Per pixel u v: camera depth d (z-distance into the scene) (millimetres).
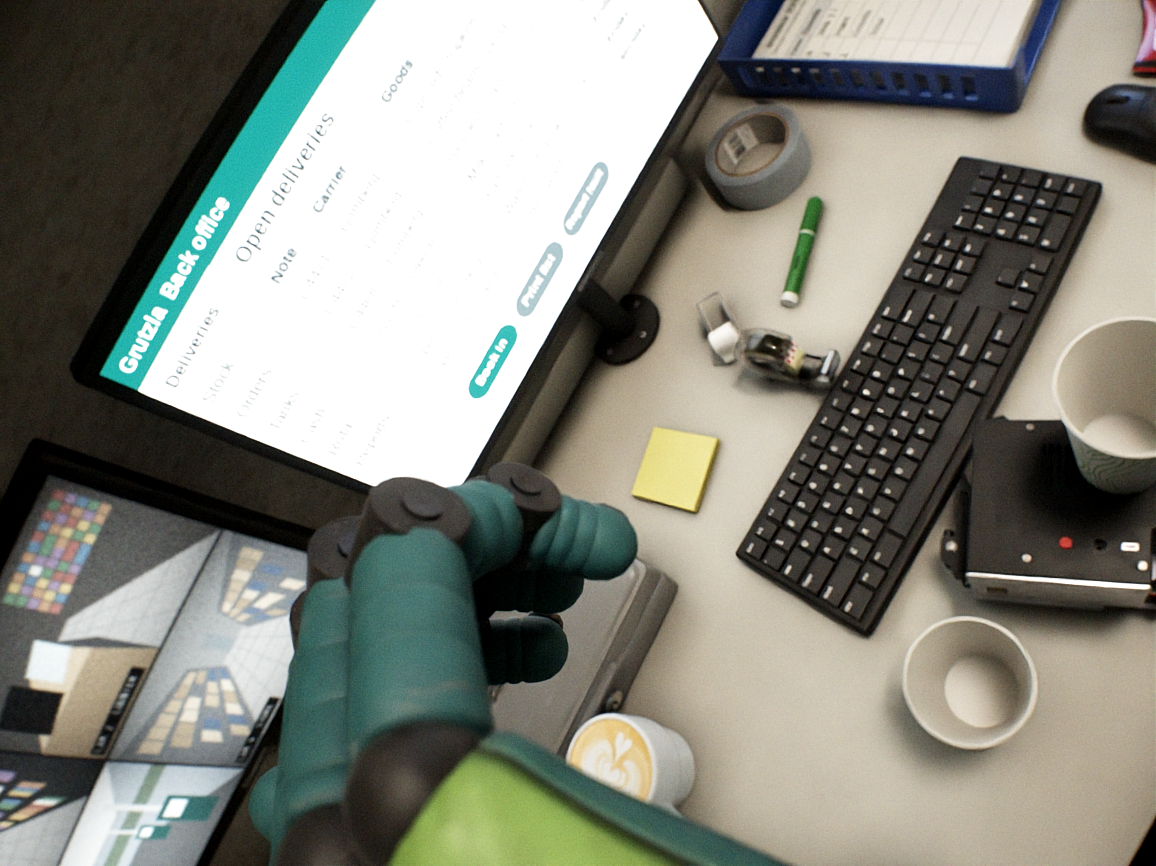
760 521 625
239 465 633
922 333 597
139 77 471
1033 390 549
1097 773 436
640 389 776
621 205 660
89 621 448
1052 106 619
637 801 63
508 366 631
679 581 667
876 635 553
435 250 539
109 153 476
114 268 506
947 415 565
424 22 467
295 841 69
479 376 612
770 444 665
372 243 501
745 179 740
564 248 628
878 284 660
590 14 557
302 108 434
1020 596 478
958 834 470
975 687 495
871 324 632
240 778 581
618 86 605
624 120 624
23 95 424
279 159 436
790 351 626
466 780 57
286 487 674
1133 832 410
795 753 555
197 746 540
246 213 434
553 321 650
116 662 471
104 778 490
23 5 402
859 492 580
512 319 615
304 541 550
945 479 550
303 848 68
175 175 513
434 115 498
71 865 490
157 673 496
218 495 629
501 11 503
